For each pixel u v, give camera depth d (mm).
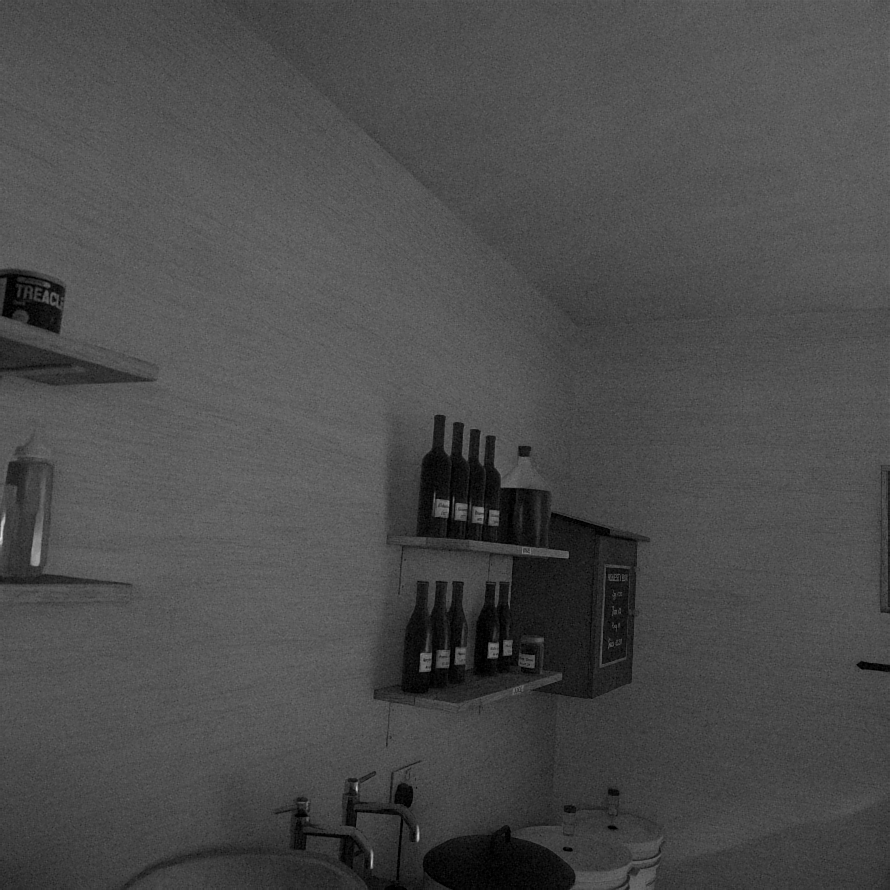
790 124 1705
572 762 3021
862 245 2287
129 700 1275
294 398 1640
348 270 1809
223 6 1451
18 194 1101
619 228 2294
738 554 2872
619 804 2925
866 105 1617
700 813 2802
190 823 1393
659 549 2995
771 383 2908
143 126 1291
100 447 1223
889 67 1493
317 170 1703
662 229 2279
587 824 2682
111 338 1239
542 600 2603
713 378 3000
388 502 1969
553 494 3023
